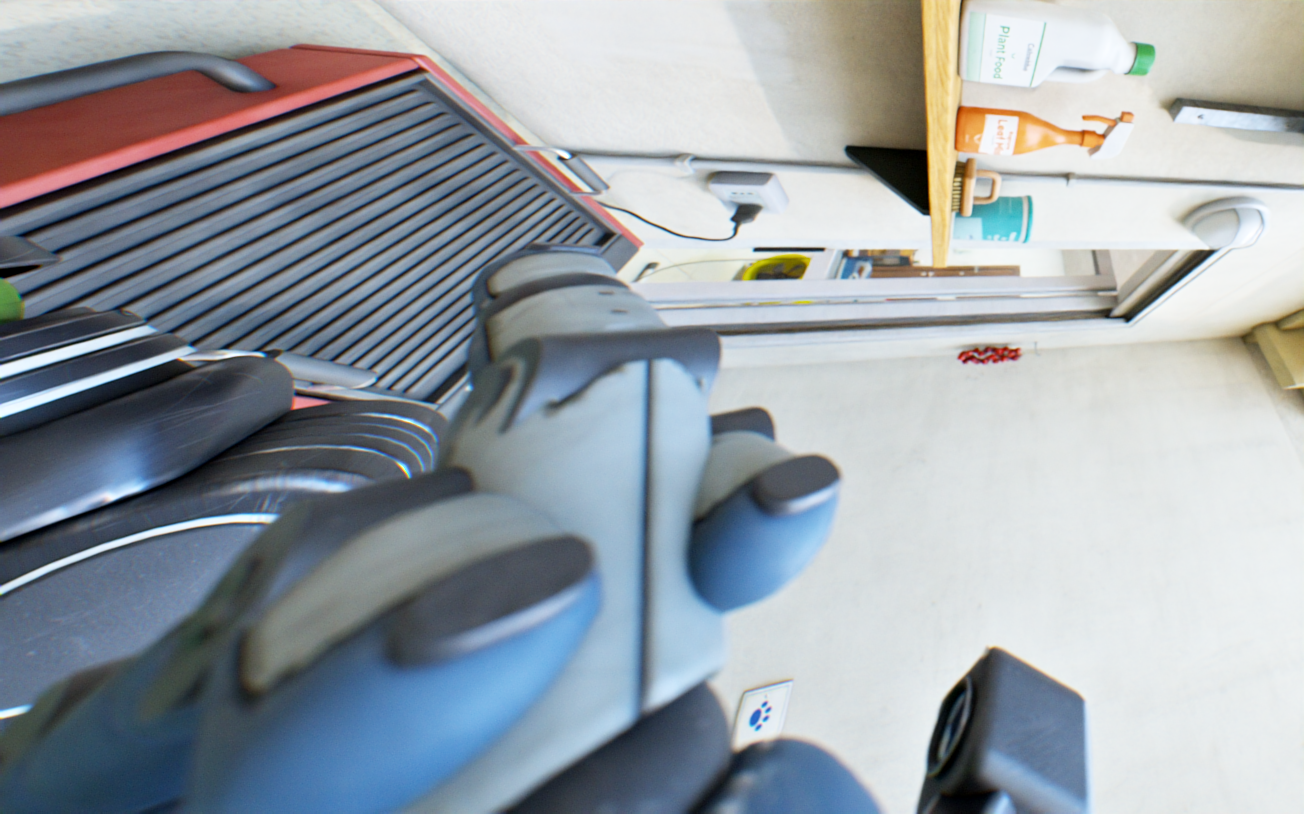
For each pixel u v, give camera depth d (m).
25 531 0.102
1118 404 1.819
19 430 0.108
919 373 1.758
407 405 0.173
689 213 0.738
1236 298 1.602
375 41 0.387
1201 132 0.708
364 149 0.326
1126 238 1.032
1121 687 1.185
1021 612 1.264
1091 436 1.695
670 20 0.443
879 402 1.641
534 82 0.487
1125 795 1.047
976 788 0.063
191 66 0.258
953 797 0.063
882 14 0.464
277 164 0.286
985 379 1.792
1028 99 0.598
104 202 0.231
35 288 0.217
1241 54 0.572
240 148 0.272
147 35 0.282
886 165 0.616
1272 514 1.602
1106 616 1.293
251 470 0.124
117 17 0.271
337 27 0.364
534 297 0.069
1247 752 1.138
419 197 0.361
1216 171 0.818
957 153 0.623
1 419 0.107
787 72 0.514
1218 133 0.716
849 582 1.243
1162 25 0.518
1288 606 1.397
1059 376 1.866
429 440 0.166
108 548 0.108
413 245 0.363
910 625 1.199
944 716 0.074
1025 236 0.671
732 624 1.138
